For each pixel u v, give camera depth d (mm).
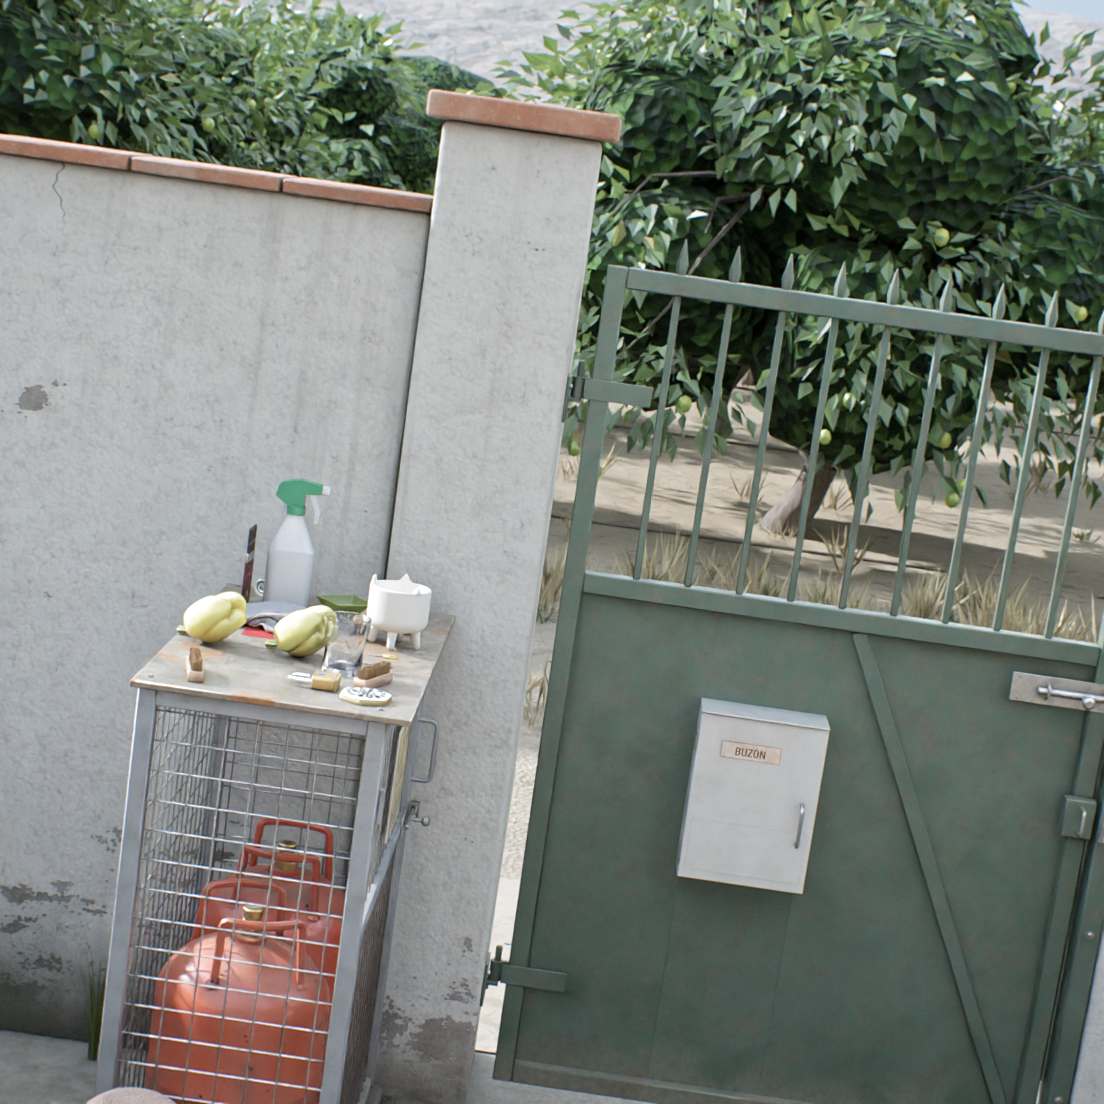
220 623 3877
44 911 4653
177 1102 3842
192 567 4513
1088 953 4524
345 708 3613
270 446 4468
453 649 4469
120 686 4559
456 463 4403
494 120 4255
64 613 4538
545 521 4422
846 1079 4659
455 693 4484
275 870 4274
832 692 4519
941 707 4515
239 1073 3812
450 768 4510
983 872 4571
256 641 3983
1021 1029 4625
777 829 4463
